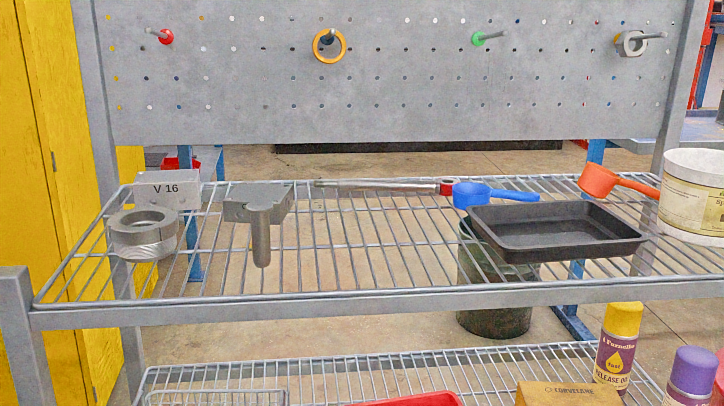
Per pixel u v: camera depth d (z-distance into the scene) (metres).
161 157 3.241
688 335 2.203
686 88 1.131
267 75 1.046
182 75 1.028
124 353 1.187
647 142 1.818
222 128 1.069
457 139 1.136
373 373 1.961
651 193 1.031
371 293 0.742
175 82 1.031
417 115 1.105
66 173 1.426
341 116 1.088
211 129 1.068
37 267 1.427
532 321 2.273
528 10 1.061
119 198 1.083
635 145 1.828
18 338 0.701
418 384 1.913
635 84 1.136
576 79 1.118
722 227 0.860
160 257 0.806
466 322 2.194
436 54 1.069
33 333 0.710
